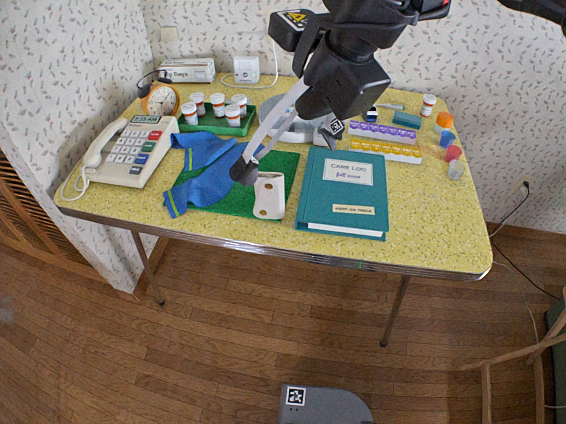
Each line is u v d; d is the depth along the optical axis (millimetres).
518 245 1458
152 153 705
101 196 670
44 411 845
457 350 1116
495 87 937
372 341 1162
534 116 971
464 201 673
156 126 756
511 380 998
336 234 607
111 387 985
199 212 642
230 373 1072
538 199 1276
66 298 1221
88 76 773
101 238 968
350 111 265
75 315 1171
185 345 1135
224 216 636
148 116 779
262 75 1063
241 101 808
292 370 1087
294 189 689
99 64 806
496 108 997
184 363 1085
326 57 240
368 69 239
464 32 824
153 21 964
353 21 202
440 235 609
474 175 1263
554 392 899
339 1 206
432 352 1119
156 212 640
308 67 260
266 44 998
